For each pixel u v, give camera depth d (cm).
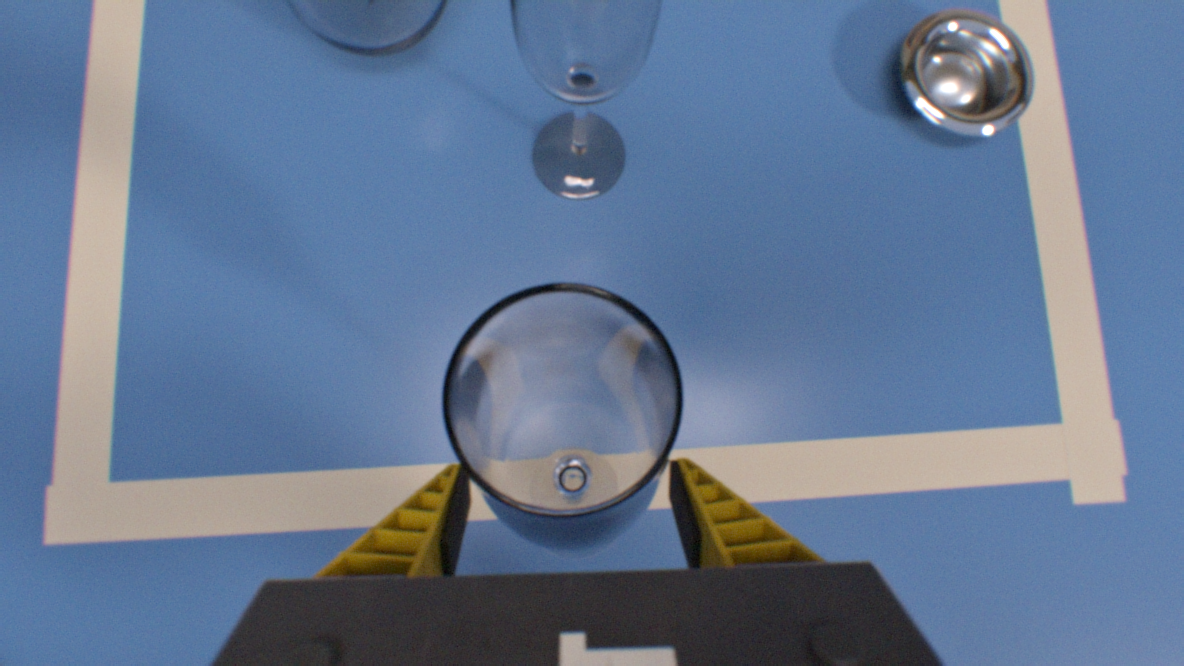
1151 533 36.6
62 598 34.6
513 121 39.3
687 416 36.9
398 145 38.9
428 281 37.7
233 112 39.0
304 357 36.9
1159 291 38.7
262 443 36.1
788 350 37.6
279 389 36.6
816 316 38.0
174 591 34.8
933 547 36.2
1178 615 35.9
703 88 40.0
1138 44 41.2
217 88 39.2
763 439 36.8
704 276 38.2
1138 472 37.1
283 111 39.1
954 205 39.2
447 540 13.6
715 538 12.6
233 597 34.8
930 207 39.2
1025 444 37.1
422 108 39.3
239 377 36.6
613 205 38.7
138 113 38.8
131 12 39.8
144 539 35.2
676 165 39.2
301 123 39.0
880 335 37.9
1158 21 41.5
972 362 37.8
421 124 39.2
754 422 37.0
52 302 37.0
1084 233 39.2
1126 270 38.9
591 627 7.8
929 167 39.6
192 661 34.3
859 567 8.8
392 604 8.2
